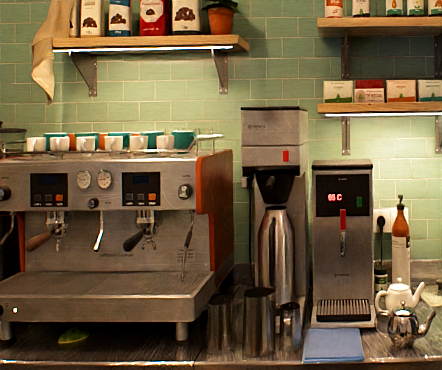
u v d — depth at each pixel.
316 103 2.025
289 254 1.607
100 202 1.501
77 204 1.500
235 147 2.022
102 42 1.799
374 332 1.537
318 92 2.026
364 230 1.693
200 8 1.903
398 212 1.814
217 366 1.358
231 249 1.898
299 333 1.435
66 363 1.356
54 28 1.836
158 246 1.642
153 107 2.020
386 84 1.854
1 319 1.393
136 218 1.522
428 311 1.697
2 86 2.014
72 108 2.017
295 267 1.755
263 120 1.527
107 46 1.807
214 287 1.643
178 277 1.583
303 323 1.615
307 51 2.026
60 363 1.356
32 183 1.497
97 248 1.498
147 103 2.019
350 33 1.949
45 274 1.613
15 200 1.499
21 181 1.499
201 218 1.643
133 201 1.500
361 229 1.693
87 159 1.506
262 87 2.024
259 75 2.024
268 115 1.527
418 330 1.430
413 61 2.030
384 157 2.027
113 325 1.607
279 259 1.583
